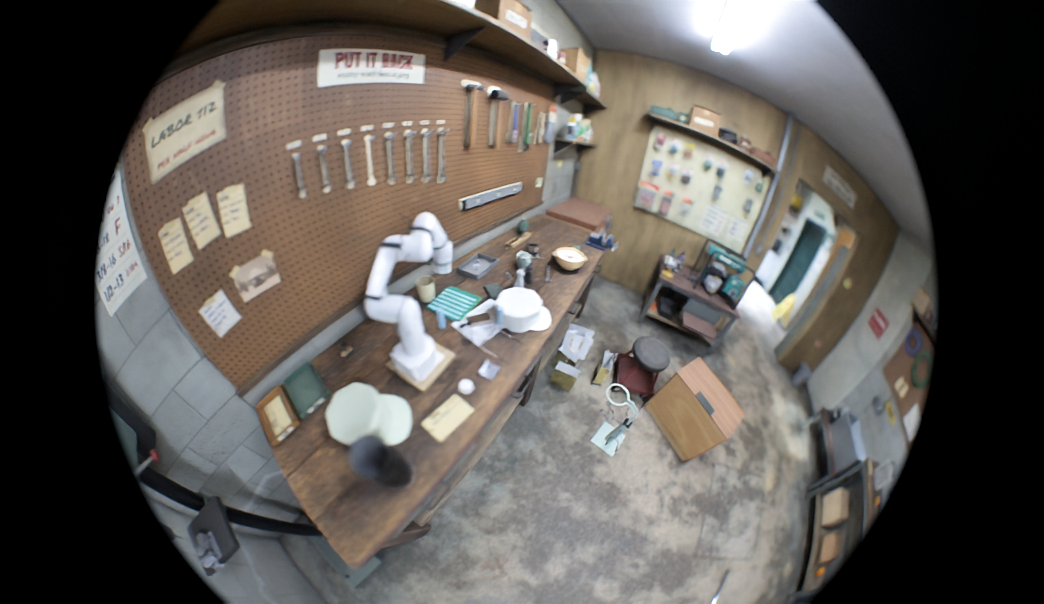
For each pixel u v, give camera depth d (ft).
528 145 4.522
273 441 1.346
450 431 2.067
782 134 3.052
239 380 1.345
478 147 3.546
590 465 4.233
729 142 4.162
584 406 5.406
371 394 1.919
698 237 6.895
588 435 4.805
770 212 4.713
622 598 1.692
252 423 1.514
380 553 2.214
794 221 8.801
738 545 1.782
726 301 6.113
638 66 4.712
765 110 3.028
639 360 4.993
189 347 0.732
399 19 1.111
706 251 6.940
